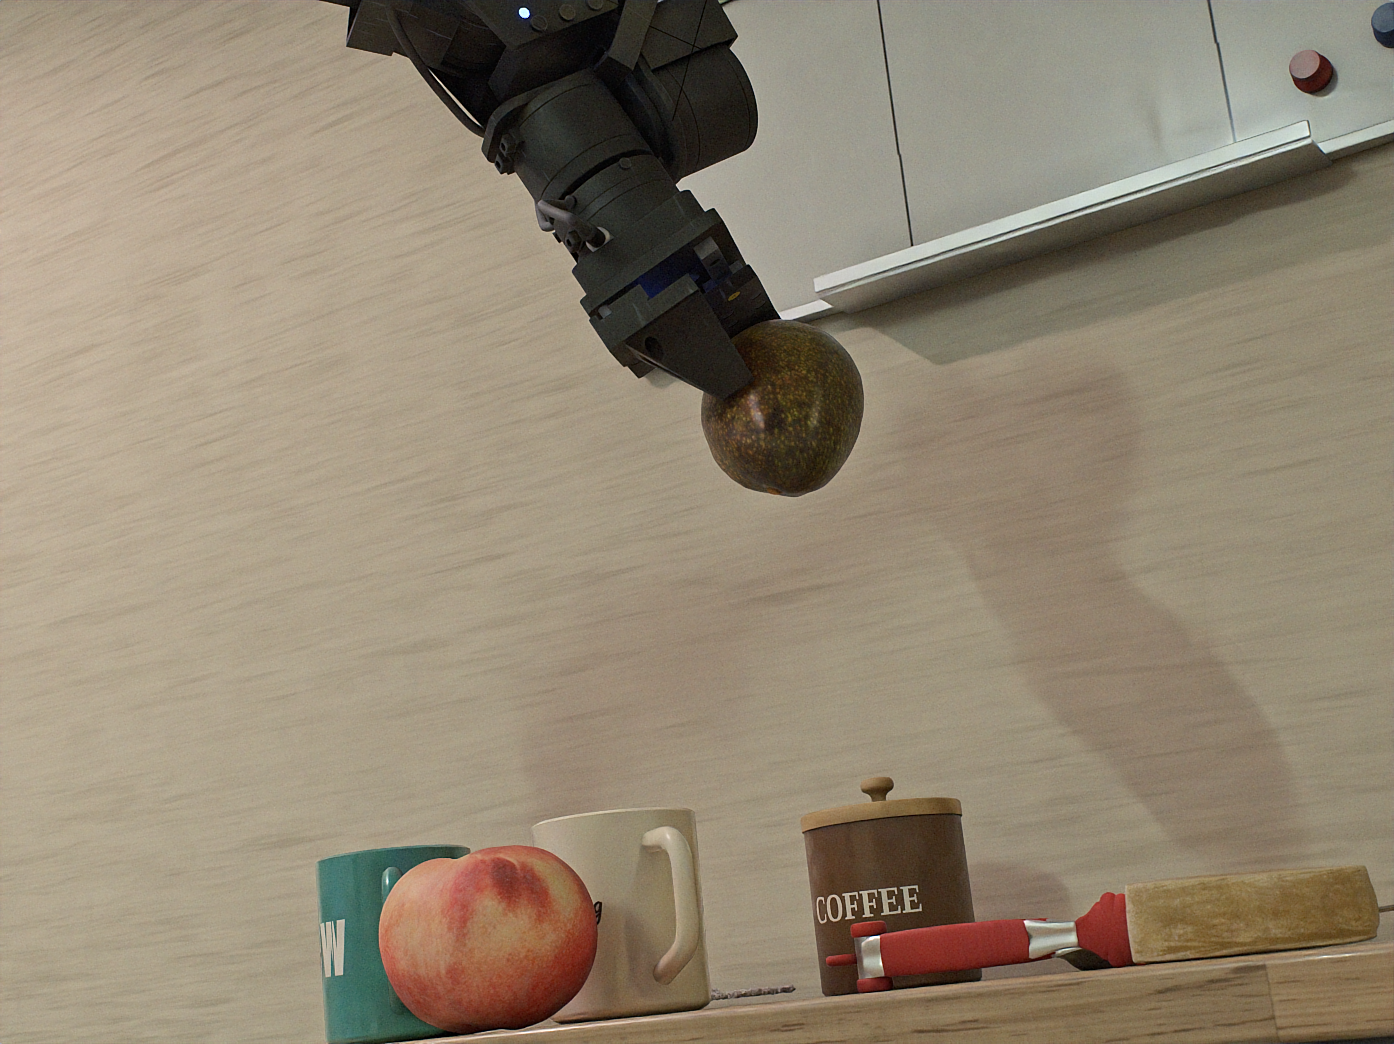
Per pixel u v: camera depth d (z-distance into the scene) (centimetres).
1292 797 102.2
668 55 88.7
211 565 148.6
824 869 100.9
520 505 133.1
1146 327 110.5
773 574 121.4
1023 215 110.9
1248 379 106.8
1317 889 66.2
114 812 150.2
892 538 117.2
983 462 114.7
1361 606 101.7
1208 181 106.3
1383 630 101.0
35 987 152.0
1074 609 110.3
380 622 138.4
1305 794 101.9
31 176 167.4
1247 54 108.8
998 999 63.0
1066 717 109.6
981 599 113.4
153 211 158.3
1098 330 112.0
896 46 121.3
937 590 115.1
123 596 153.4
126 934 147.5
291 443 145.9
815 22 124.9
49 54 168.6
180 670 148.7
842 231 121.4
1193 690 105.9
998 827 110.8
